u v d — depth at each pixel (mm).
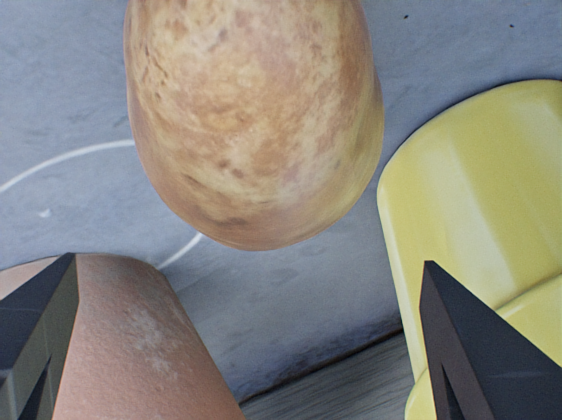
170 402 328
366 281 428
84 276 349
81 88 300
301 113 227
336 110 233
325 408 461
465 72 348
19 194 325
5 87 291
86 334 335
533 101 349
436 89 350
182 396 332
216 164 233
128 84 245
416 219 347
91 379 326
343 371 465
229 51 220
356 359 466
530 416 178
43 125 306
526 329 303
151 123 237
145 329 344
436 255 336
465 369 194
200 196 242
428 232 341
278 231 252
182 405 330
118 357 332
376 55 328
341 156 240
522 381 186
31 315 200
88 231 349
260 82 223
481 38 338
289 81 224
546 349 299
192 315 406
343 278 420
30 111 301
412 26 323
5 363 188
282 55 222
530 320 303
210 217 249
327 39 227
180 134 232
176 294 392
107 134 317
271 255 393
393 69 336
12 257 347
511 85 353
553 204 324
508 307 308
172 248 370
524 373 188
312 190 241
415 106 353
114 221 349
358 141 247
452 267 330
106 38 289
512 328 200
